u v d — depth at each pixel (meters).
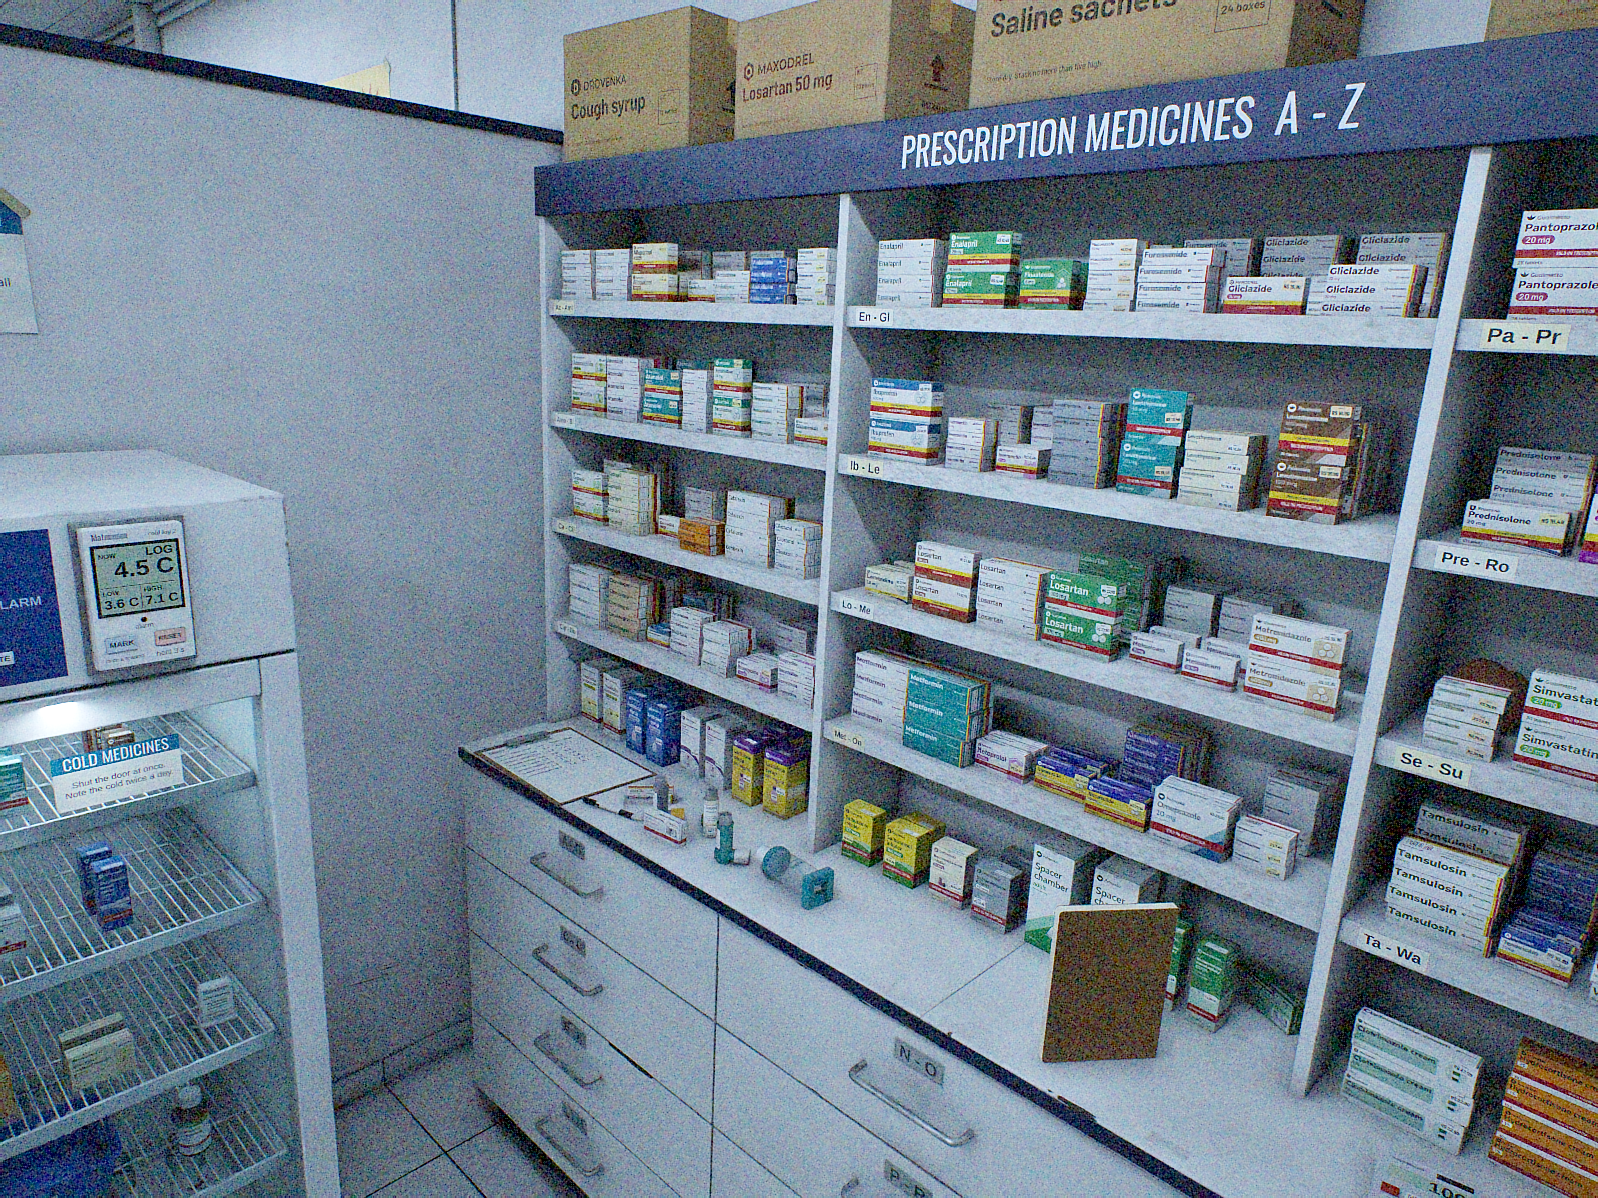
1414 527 1.077
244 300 1.968
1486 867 1.128
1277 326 1.146
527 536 2.519
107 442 1.857
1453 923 1.146
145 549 1.342
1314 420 1.158
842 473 1.635
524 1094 2.222
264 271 1.982
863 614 1.633
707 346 2.116
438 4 2.628
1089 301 1.333
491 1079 2.324
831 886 1.634
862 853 1.756
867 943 1.533
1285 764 1.435
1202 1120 1.211
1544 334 0.983
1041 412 1.510
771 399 1.755
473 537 2.415
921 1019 1.374
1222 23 1.141
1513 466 1.115
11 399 1.746
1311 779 1.352
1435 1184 1.107
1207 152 1.153
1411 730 1.172
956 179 1.379
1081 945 1.257
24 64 1.669
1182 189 1.414
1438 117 1.001
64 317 1.775
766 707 1.824
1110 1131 1.193
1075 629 1.399
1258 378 1.382
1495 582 1.231
